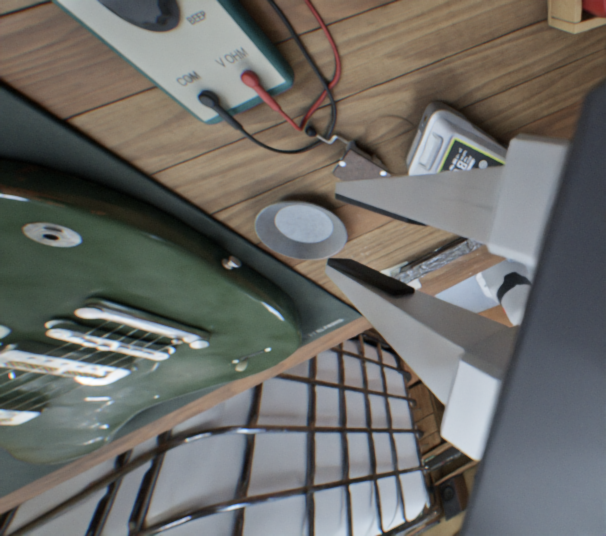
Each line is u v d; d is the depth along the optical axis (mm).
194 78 196
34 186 198
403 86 281
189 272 273
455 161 318
